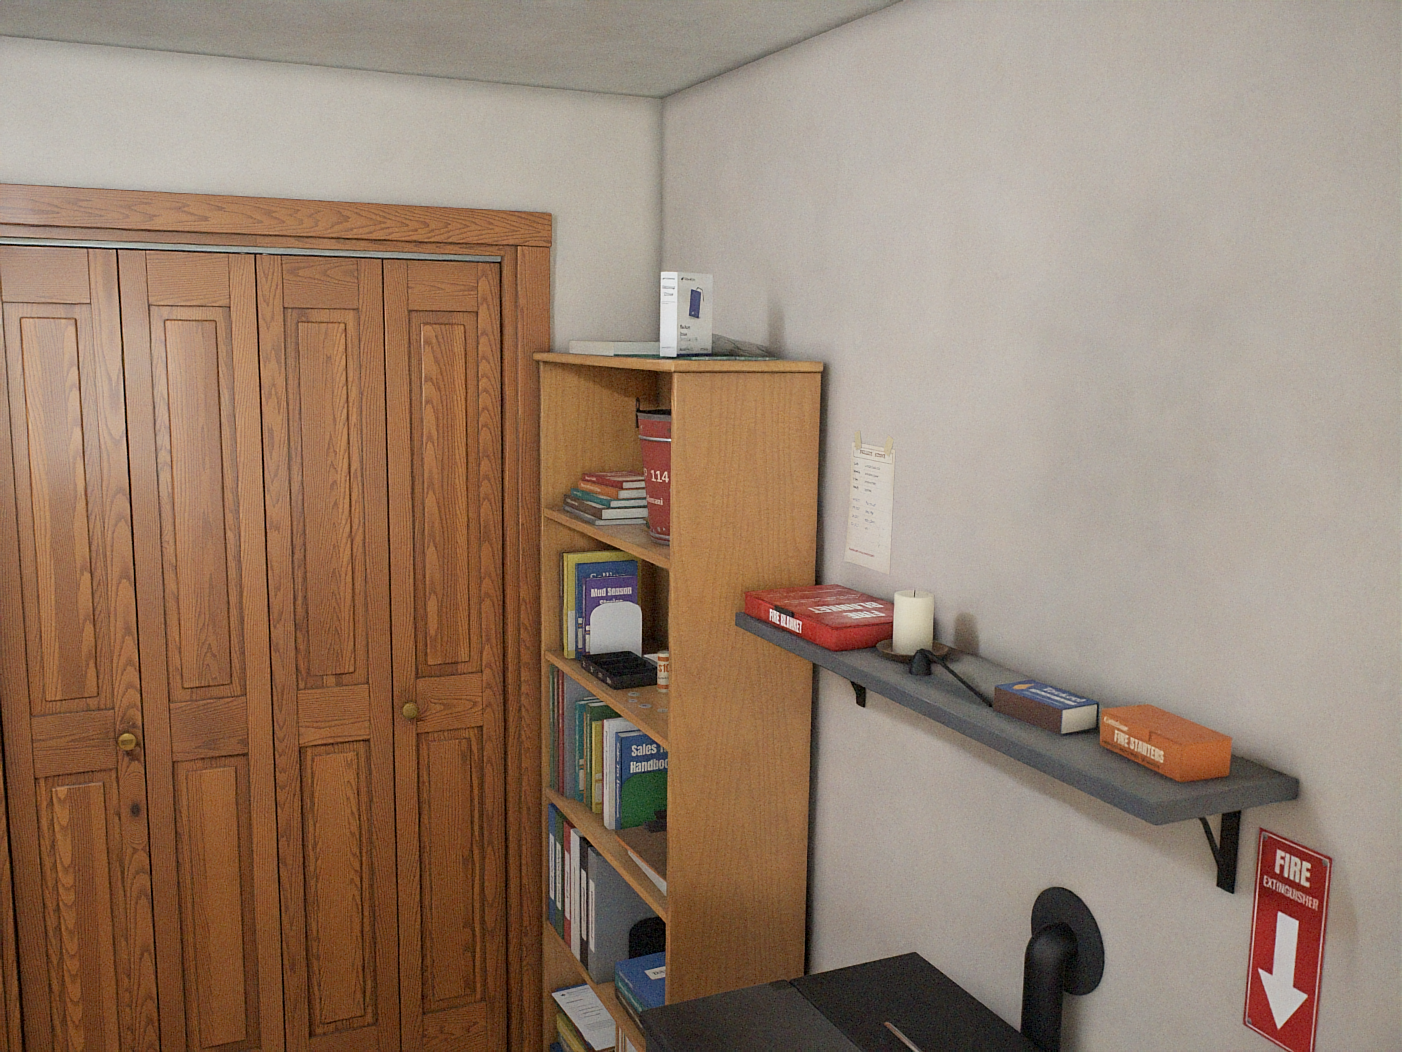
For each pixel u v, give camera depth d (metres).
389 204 2.740
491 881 3.123
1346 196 1.355
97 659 2.690
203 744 2.795
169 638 2.744
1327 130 1.372
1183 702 1.601
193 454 2.704
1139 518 1.654
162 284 2.628
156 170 2.561
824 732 2.432
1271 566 1.468
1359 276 1.346
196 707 2.777
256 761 2.847
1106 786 1.425
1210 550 1.549
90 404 2.615
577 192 2.926
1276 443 1.453
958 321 1.984
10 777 2.644
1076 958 1.800
